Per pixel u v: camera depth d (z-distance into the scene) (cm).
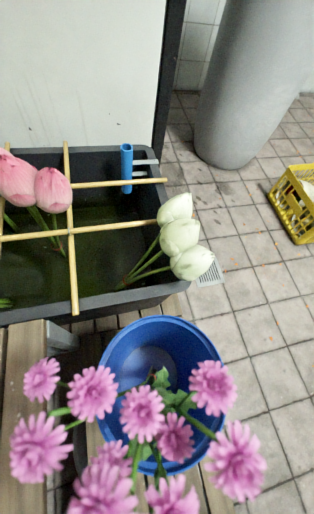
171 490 15.4
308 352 98.1
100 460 17.8
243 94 103.4
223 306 102.4
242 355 93.5
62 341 44.3
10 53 45.4
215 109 115.7
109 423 33.2
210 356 38.8
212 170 143.9
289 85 99.6
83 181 66.6
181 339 46.0
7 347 33.4
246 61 94.2
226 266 112.4
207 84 115.3
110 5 42.7
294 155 164.1
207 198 131.9
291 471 77.9
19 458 16.0
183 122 163.6
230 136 121.4
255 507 72.3
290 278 114.5
